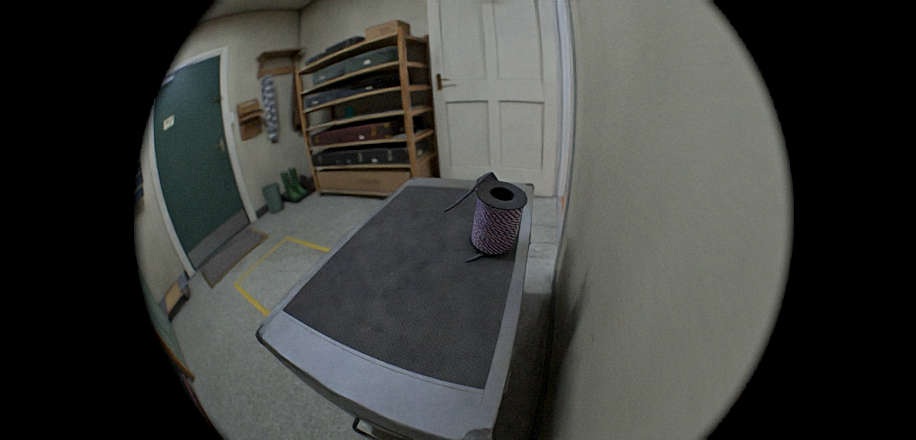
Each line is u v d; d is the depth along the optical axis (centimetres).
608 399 20.3
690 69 10.4
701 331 9.1
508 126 189.8
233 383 53.9
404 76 157.7
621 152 33.2
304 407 59.4
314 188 265.9
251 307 103.1
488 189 46.0
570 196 94.9
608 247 38.0
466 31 156.8
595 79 46.3
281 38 174.7
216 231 153.5
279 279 128.5
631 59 23.1
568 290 72.7
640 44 18.8
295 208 225.9
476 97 183.6
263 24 136.8
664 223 18.7
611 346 26.4
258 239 172.4
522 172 204.6
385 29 147.2
